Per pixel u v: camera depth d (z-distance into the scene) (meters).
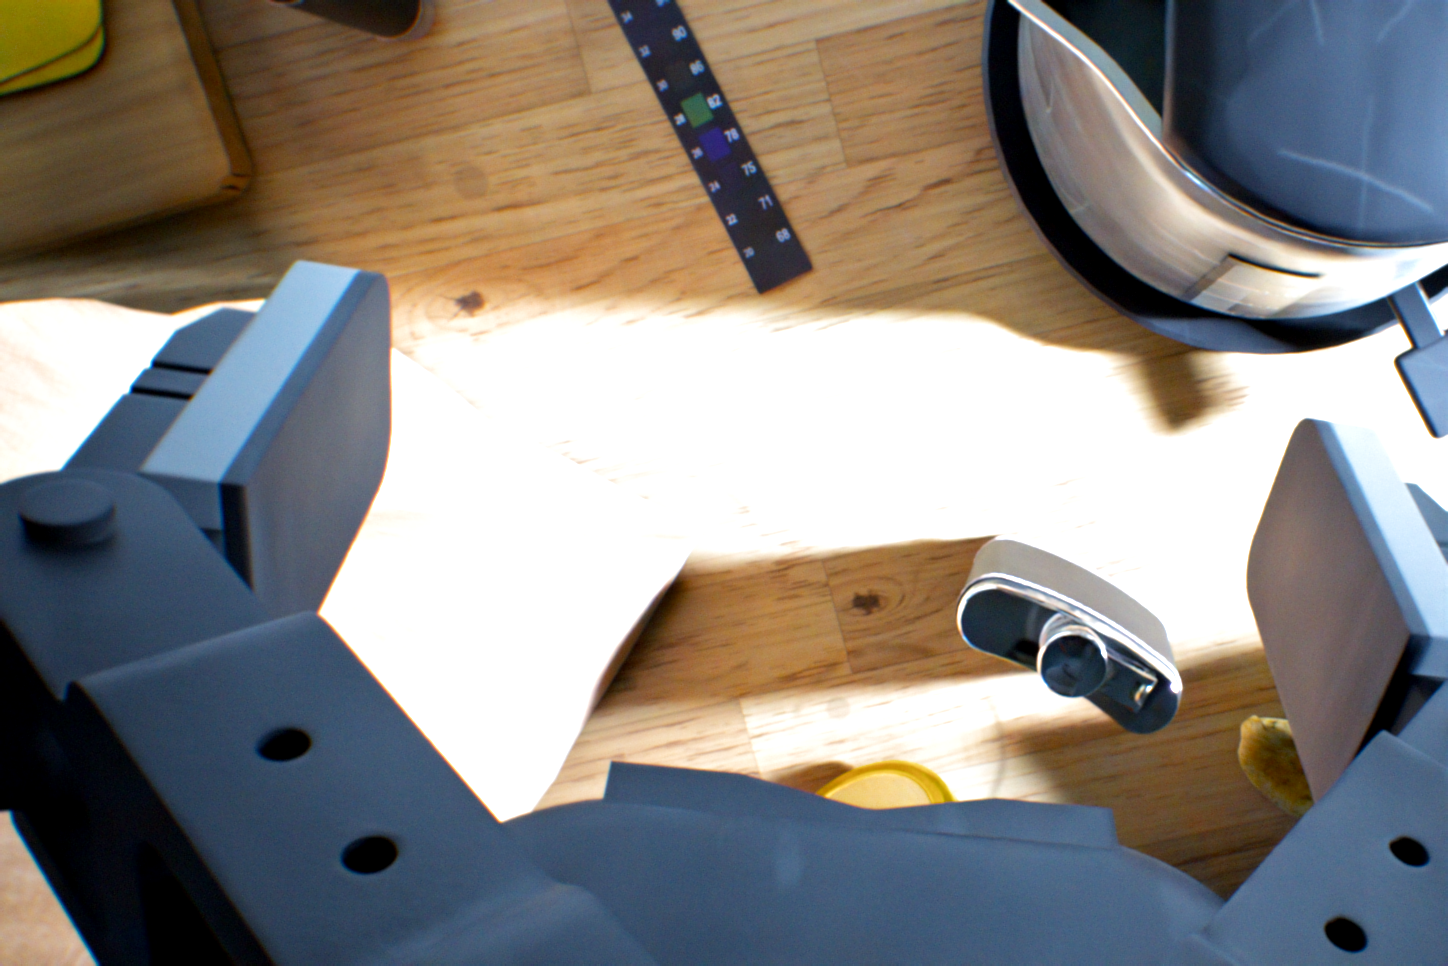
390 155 0.499
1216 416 0.508
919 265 0.502
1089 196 0.400
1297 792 0.522
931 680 0.527
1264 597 0.153
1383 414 0.507
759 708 0.530
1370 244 0.287
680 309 0.506
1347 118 0.276
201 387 0.110
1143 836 0.535
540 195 0.500
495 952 0.067
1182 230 0.343
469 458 0.494
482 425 0.505
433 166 0.499
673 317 0.507
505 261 0.504
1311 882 0.085
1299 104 0.276
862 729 0.530
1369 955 0.082
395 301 0.508
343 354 0.122
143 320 0.410
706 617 0.524
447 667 0.324
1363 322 0.481
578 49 0.492
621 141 0.497
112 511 0.094
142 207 0.487
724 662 0.527
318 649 0.083
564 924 0.069
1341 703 0.131
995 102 0.471
